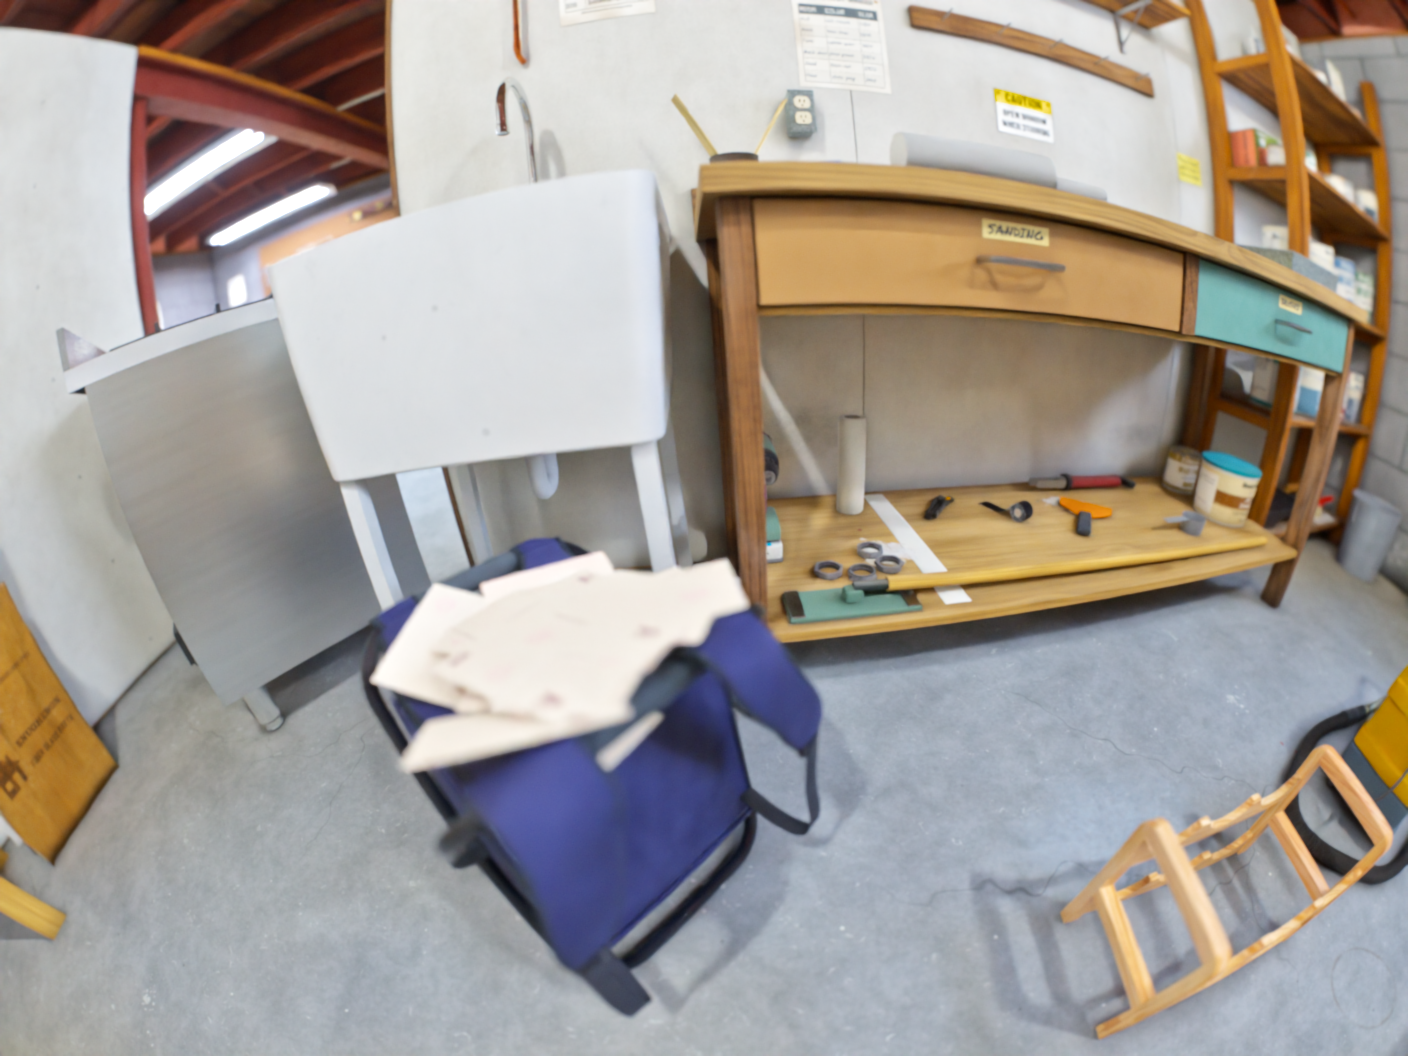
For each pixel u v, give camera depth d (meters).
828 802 0.715
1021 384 1.185
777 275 0.574
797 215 0.540
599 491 1.300
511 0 0.720
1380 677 0.534
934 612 0.817
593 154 0.930
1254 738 0.591
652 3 0.753
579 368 0.597
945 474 1.300
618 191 0.493
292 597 0.848
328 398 0.590
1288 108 0.441
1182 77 0.697
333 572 0.916
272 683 1.001
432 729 0.342
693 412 1.215
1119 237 0.526
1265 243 0.764
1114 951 0.341
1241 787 0.521
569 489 1.294
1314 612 0.816
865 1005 0.428
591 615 0.455
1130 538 0.962
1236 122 0.721
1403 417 0.672
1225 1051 0.188
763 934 0.534
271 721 0.843
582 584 0.533
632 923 0.496
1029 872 0.540
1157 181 0.885
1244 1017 0.211
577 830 0.278
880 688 0.927
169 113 0.806
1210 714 0.680
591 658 0.386
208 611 0.701
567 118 0.885
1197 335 0.586
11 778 0.331
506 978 0.476
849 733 0.837
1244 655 0.781
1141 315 0.578
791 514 1.209
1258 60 0.437
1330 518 1.029
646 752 0.489
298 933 0.473
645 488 0.694
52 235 0.505
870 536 1.080
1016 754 0.733
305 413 0.803
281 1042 0.310
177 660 1.064
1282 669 0.702
